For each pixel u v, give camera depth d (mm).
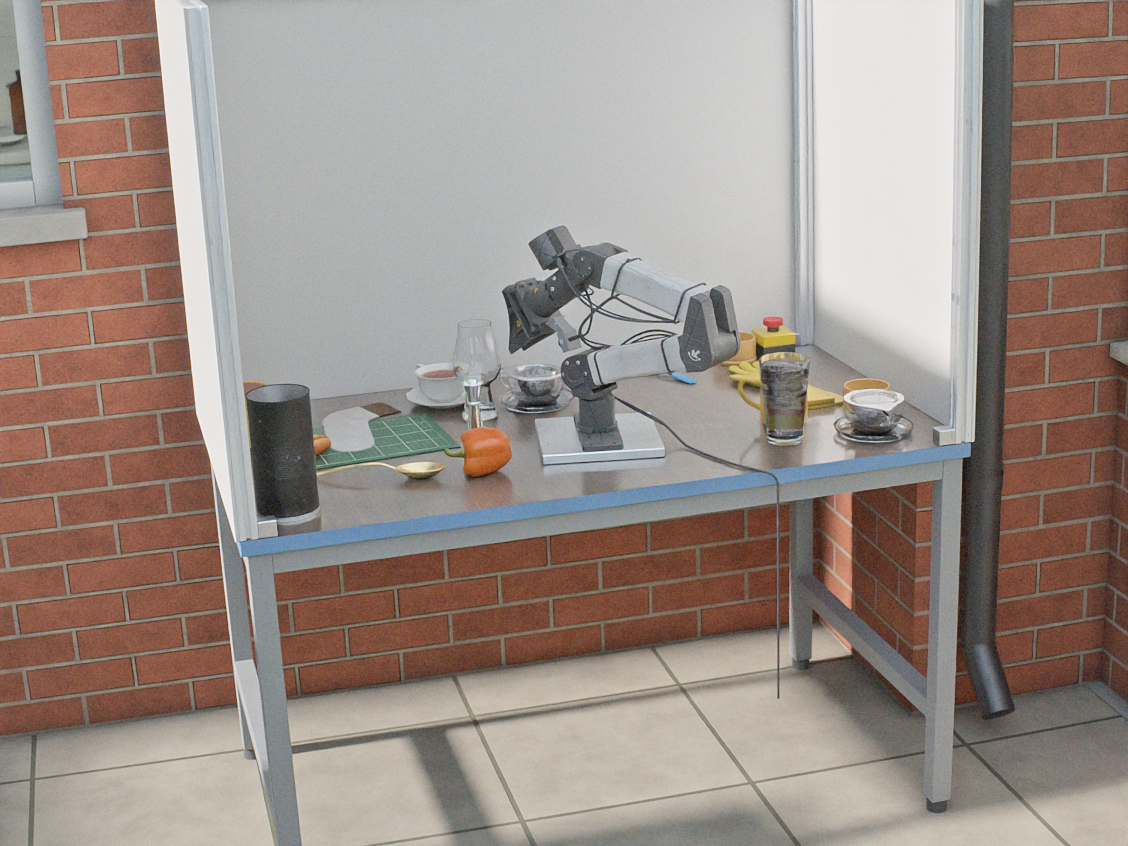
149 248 3526
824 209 3565
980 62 2881
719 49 3503
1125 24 3345
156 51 3422
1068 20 3314
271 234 3376
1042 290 3461
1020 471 3565
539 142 3462
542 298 3122
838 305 3557
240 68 3275
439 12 3341
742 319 3677
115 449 3623
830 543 4007
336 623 3846
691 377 3518
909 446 3070
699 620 4056
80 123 3425
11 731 3739
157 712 3806
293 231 3386
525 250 3515
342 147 3365
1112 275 3490
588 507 2921
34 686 3723
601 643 4013
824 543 4043
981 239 3326
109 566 3689
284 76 3300
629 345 3059
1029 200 3400
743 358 3575
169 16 2846
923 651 3630
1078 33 3326
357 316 3465
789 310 3699
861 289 3442
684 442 3122
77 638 3716
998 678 3540
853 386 3291
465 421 3314
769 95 3556
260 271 3391
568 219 3521
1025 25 3296
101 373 3573
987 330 3371
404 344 3505
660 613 4027
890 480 3067
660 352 3002
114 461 3630
